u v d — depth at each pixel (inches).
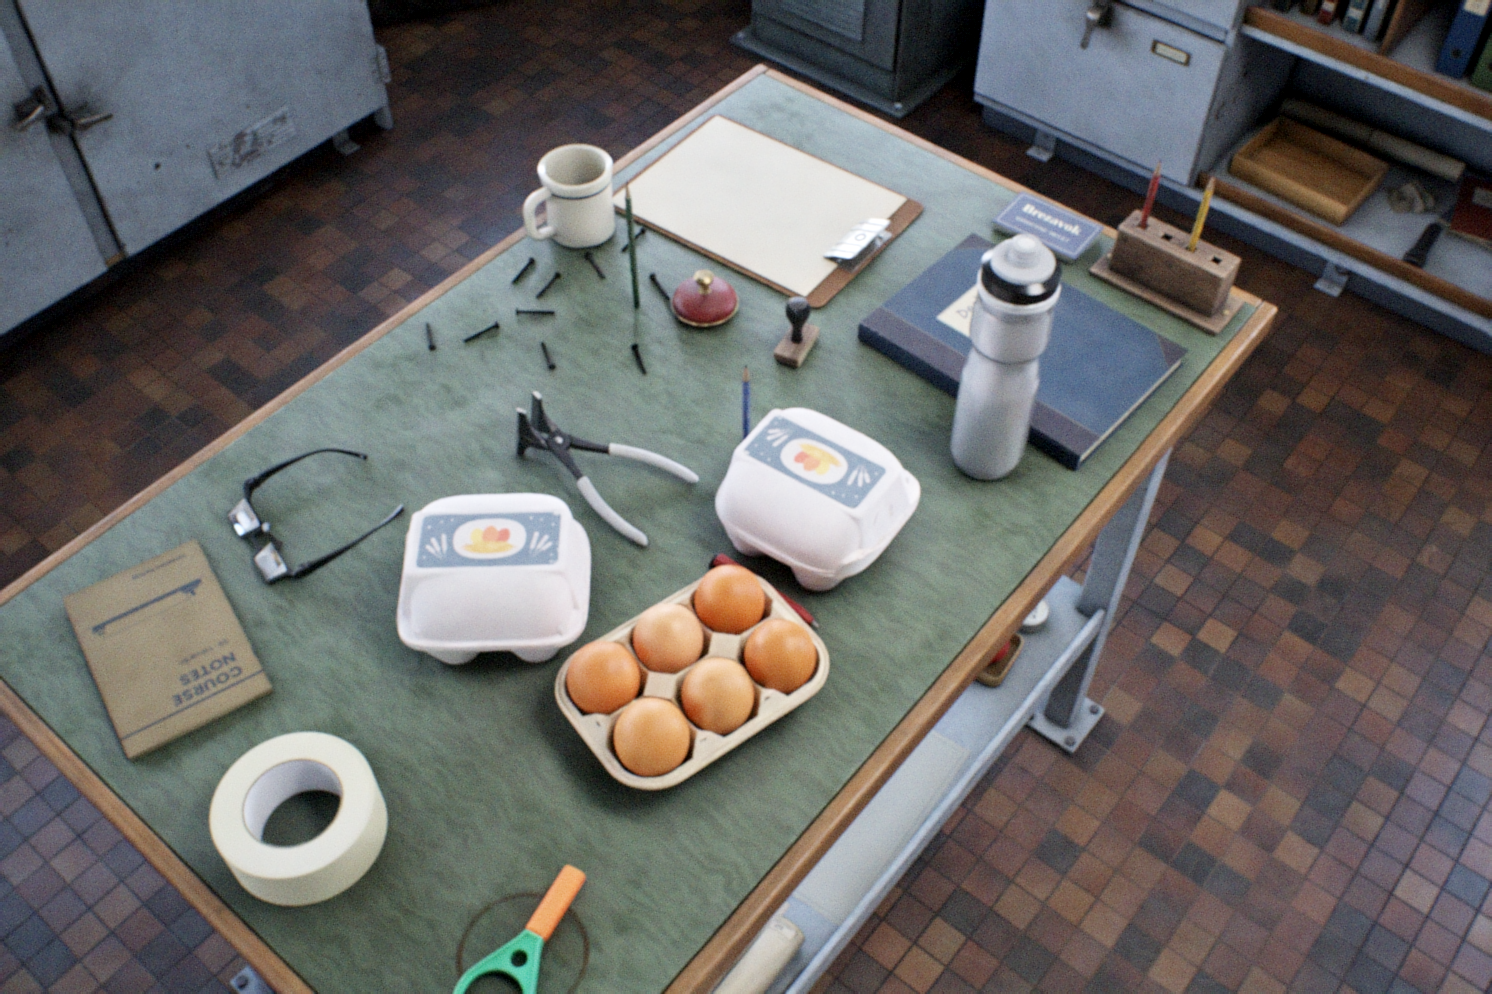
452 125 126.47
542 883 43.84
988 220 64.86
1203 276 59.02
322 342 108.21
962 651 49.55
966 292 60.32
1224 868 80.27
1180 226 117.48
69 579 51.42
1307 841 81.34
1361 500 98.13
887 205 65.25
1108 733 86.04
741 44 134.30
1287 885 79.58
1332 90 120.10
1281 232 111.00
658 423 56.54
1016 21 114.49
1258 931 77.82
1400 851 80.90
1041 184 121.06
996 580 51.50
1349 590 93.07
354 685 48.52
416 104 128.59
